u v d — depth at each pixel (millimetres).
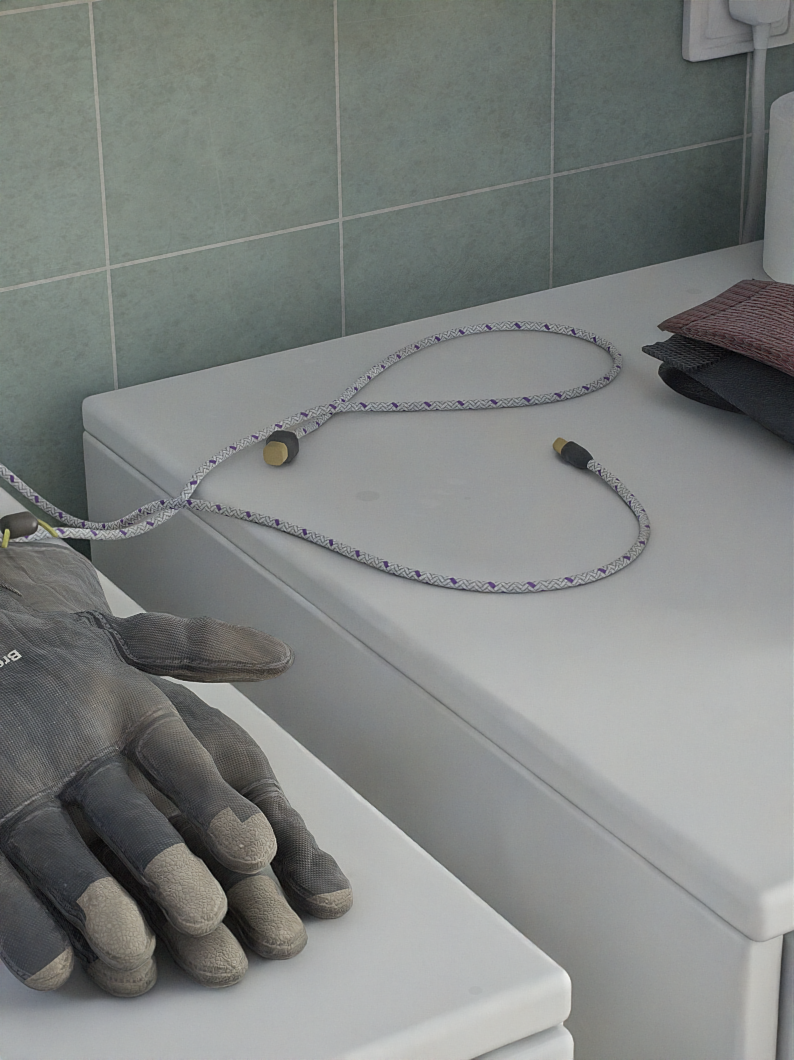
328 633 1166
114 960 842
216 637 944
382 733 1142
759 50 1556
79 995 868
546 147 1529
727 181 1615
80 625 942
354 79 1439
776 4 1541
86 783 889
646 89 1554
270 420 1327
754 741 1017
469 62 1477
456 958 884
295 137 1433
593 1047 1044
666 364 1326
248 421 1326
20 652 913
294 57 1413
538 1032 884
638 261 1600
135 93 1369
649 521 1207
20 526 1073
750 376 1296
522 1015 868
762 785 986
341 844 952
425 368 1390
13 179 1349
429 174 1491
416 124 1473
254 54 1399
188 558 1285
